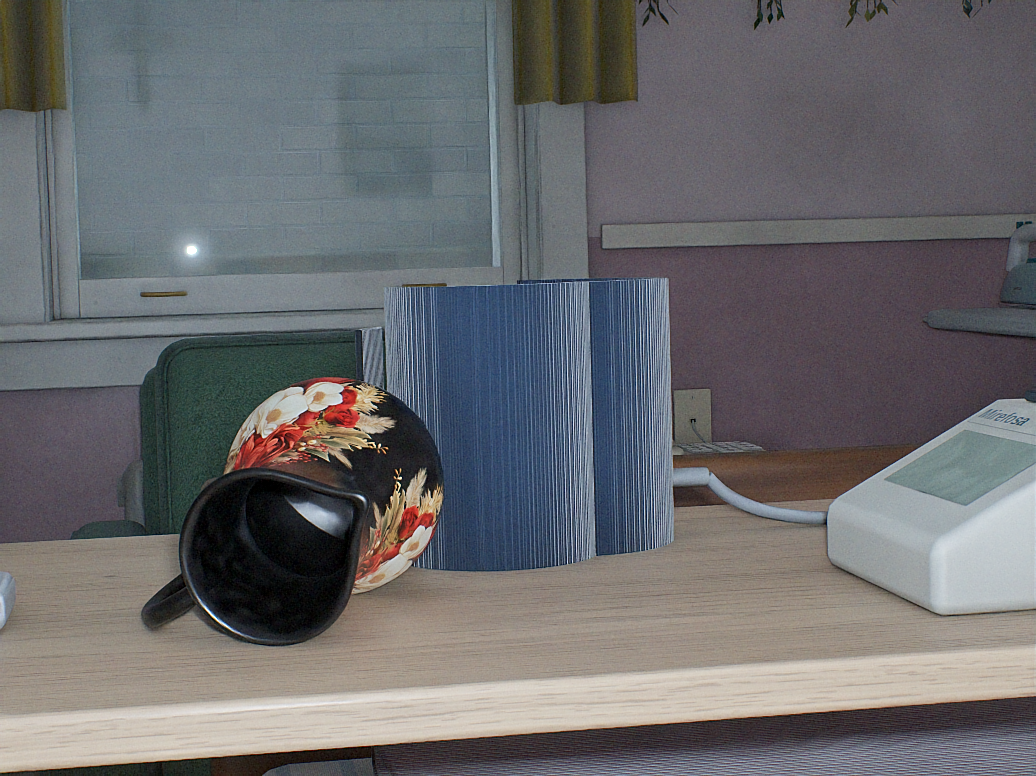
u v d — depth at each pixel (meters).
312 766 1.301
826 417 3.413
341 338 2.754
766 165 3.362
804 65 3.363
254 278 3.313
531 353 0.865
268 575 0.753
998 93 3.431
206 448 2.660
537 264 3.300
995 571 0.733
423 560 0.881
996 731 1.239
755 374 3.384
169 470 2.679
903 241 3.417
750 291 3.372
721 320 3.366
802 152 3.372
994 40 3.423
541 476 0.870
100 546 0.978
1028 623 0.718
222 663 0.687
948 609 0.732
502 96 3.370
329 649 0.707
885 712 1.292
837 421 3.417
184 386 2.679
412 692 0.640
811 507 1.047
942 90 3.412
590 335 0.903
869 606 0.760
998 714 1.280
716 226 3.344
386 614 0.772
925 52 3.401
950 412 3.455
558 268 3.286
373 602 0.799
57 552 0.961
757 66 3.347
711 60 3.332
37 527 3.176
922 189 3.417
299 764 1.309
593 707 0.651
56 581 0.874
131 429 3.193
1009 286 3.143
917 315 3.431
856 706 0.669
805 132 3.371
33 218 3.123
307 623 0.713
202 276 3.296
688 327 3.356
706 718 0.659
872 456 1.416
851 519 0.821
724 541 0.936
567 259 3.288
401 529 0.779
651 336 0.914
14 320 3.128
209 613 0.713
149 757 0.625
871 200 3.401
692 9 3.319
